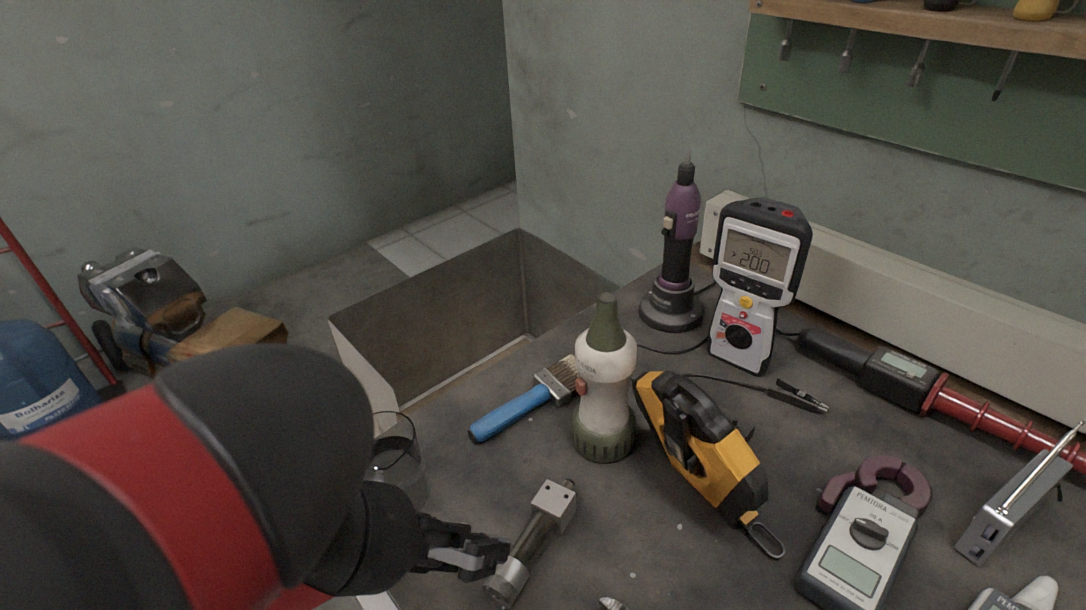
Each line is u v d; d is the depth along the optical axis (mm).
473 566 411
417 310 1213
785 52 731
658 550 590
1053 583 531
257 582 168
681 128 972
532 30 1141
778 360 797
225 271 2453
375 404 1073
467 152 3002
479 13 2700
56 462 138
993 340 693
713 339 787
